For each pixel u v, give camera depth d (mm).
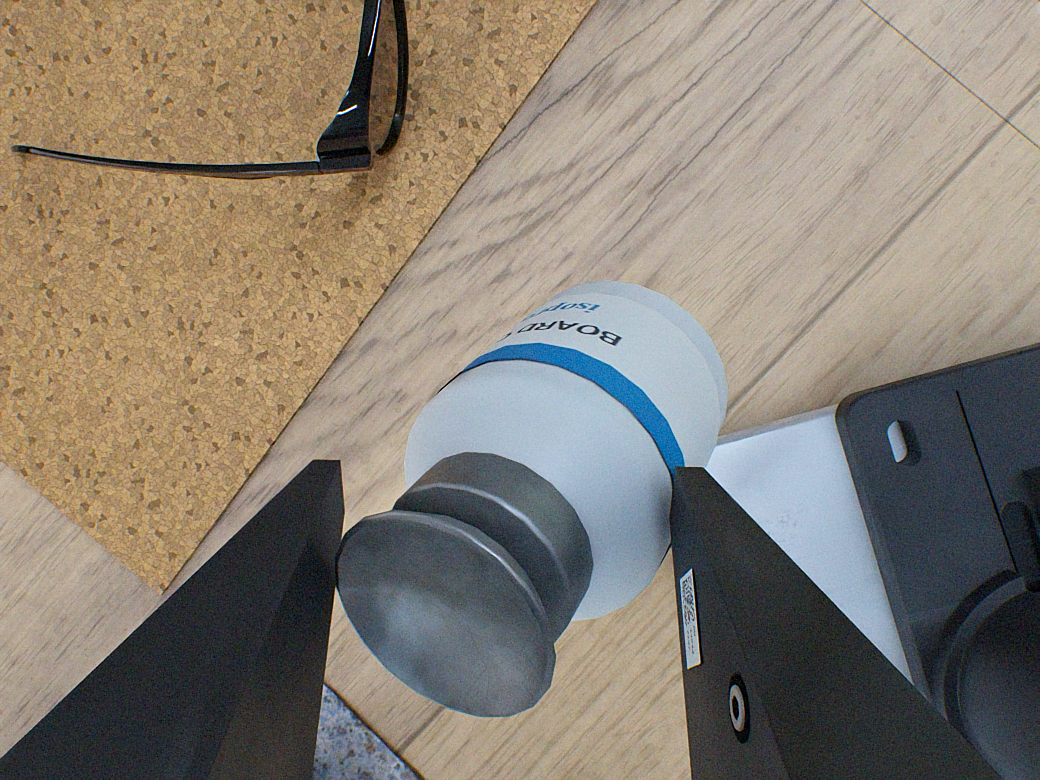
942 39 232
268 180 258
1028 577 216
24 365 273
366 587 131
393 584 129
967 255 233
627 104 244
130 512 269
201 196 262
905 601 217
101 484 270
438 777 260
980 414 213
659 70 243
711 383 169
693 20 241
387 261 254
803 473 229
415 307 256
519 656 122
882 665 91
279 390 260
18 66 269
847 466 228
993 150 231
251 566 107
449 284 254
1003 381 212
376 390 258
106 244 267
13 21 269
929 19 232
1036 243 230
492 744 257
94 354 269
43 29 268
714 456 233
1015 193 230
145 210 265
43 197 270
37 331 271
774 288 240
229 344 262
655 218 244
